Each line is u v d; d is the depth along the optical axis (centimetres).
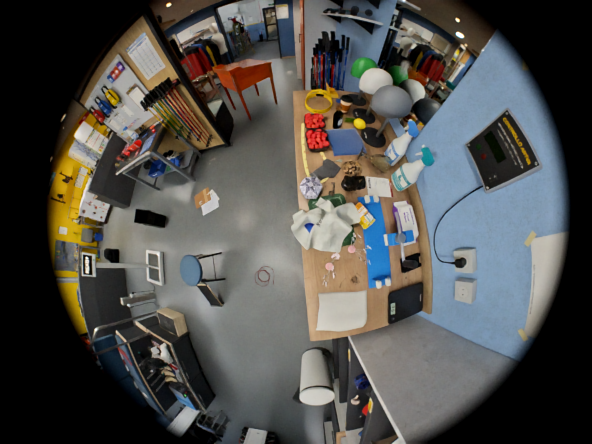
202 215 150.6
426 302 44.7
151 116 78.9
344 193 62.4
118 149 102.4
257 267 136.1
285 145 177.0
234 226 147.6
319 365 83.0
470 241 28.4
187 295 121.6
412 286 48.7
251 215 151.2
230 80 121.7
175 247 138.0
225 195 157.7
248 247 141.6
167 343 65.1
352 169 61.8
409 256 52.6
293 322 120.2
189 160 148.9
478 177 24.2
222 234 144.8
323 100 81.5
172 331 86.4
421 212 54.3
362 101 81.3
